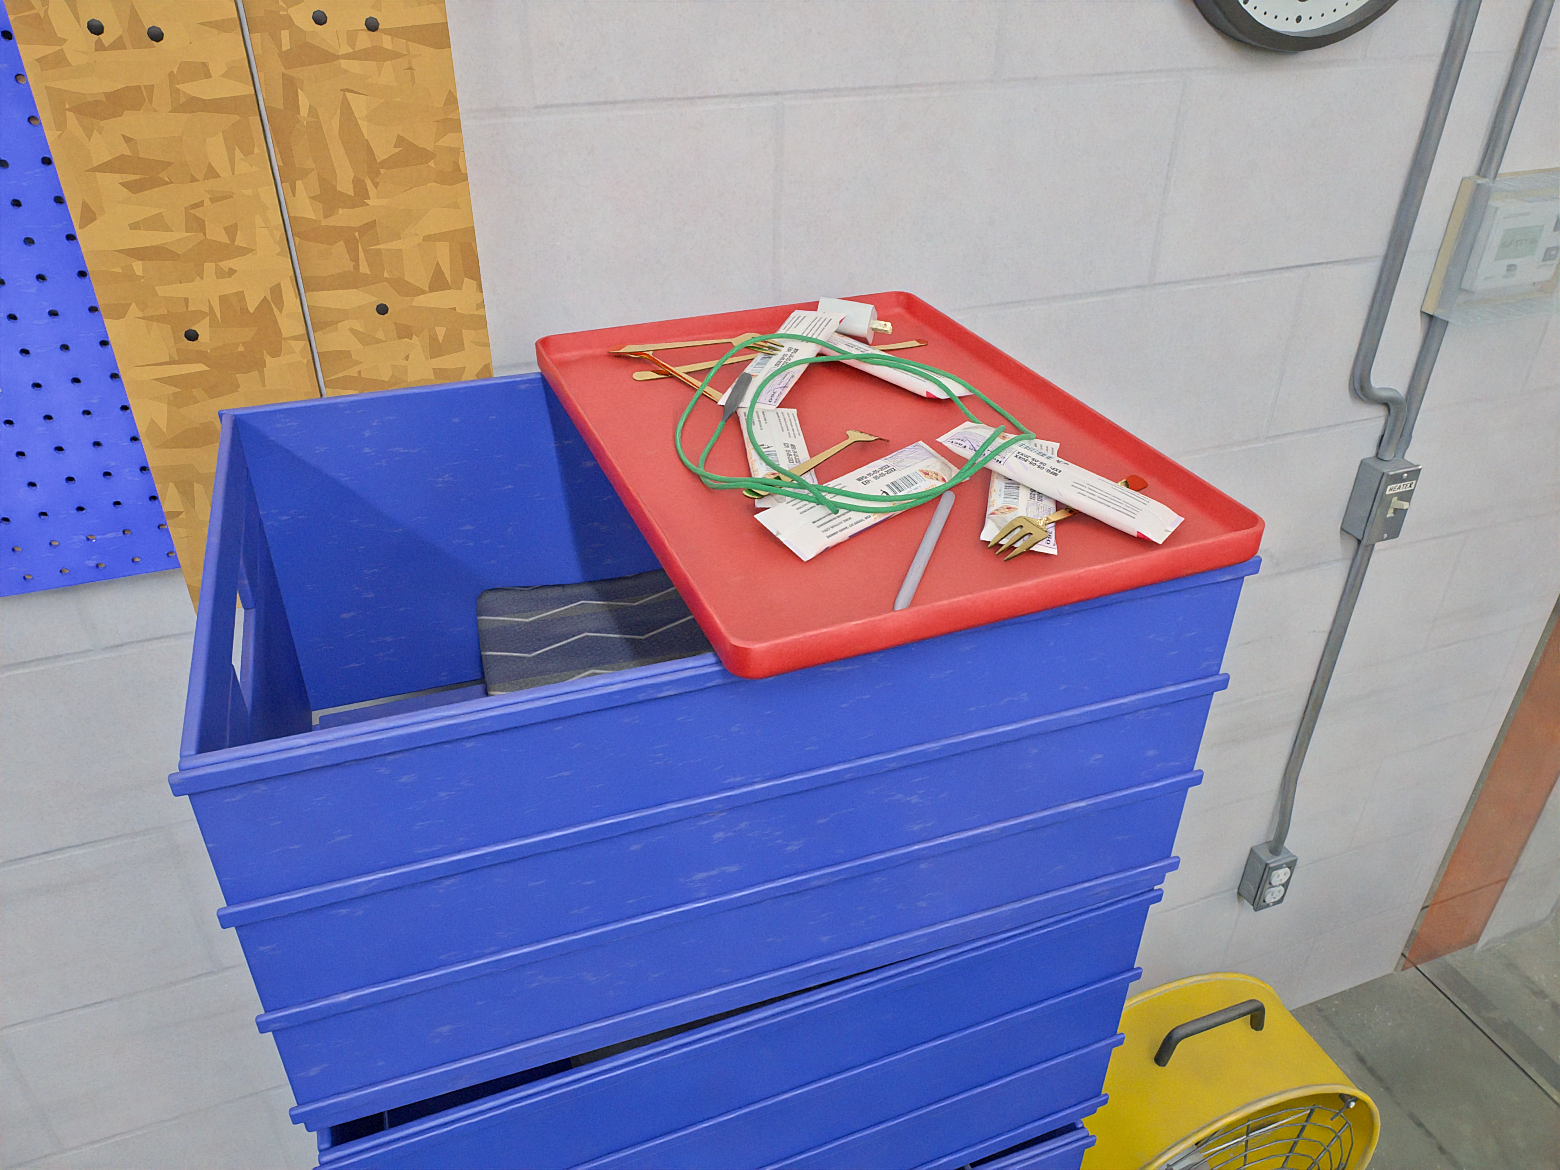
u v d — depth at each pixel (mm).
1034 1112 945
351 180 820
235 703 635
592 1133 739
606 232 947
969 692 656
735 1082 769
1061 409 821
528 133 887
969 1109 903
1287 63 1099
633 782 606
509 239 922
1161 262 1164
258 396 860
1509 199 1278
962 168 1033
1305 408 1343
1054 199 1082
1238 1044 1369
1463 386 1423
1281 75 1104
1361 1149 1505
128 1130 1251
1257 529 652
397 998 627
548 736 571
